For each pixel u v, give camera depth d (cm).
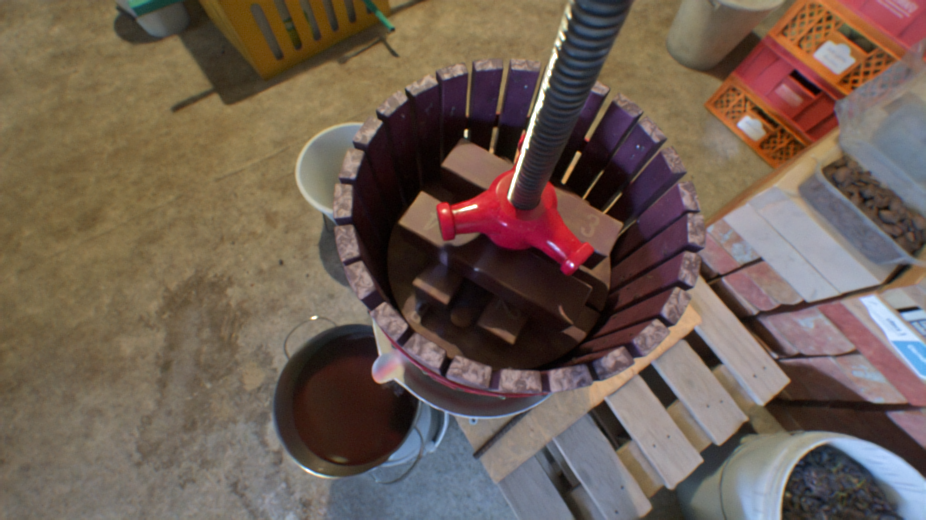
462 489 94.9
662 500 97.1
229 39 139.1
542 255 38.1
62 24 138.1
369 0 129.6
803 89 115.9
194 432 95.4
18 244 109.0
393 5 152.8
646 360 80.7
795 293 78.5
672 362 82.5
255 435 96.1
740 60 155.0
